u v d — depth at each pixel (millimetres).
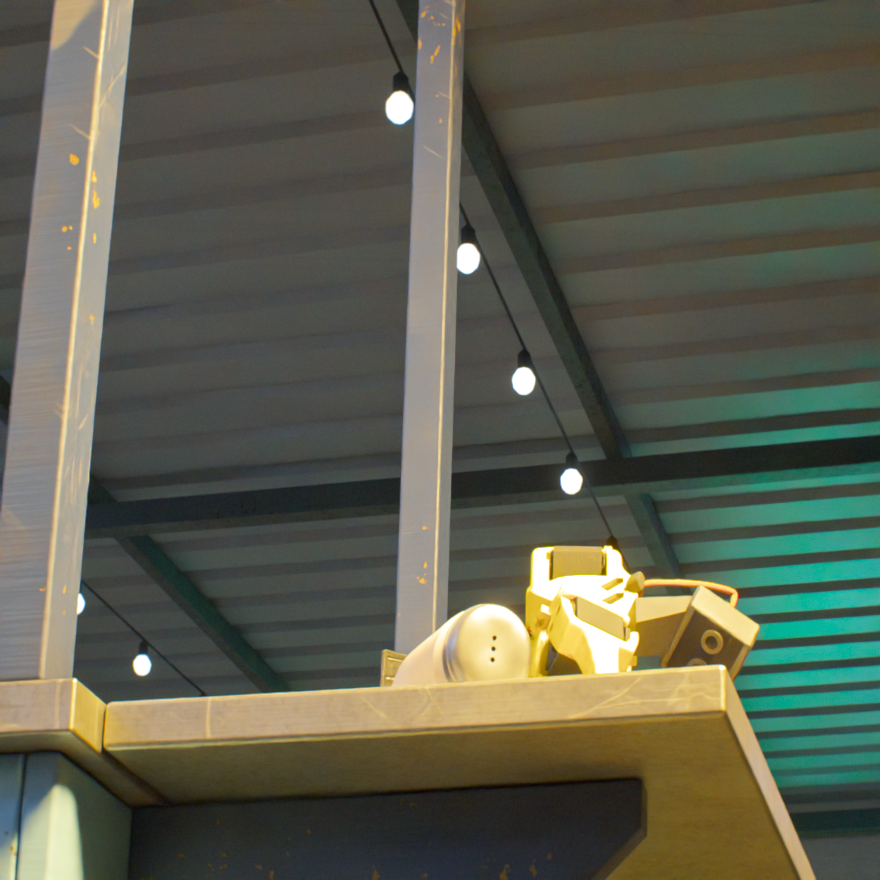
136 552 5993
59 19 1111
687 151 4297
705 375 5110
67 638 1014
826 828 7807
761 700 7033
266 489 5588
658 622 1259
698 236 4573
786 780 7757
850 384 5119
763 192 4434
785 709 7164
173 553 6161
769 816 1047
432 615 1626
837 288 4758
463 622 992
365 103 4242
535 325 4938
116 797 1047
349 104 4204
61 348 1043
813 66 4042
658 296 4848
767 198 4434
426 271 1724
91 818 1016
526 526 5901
